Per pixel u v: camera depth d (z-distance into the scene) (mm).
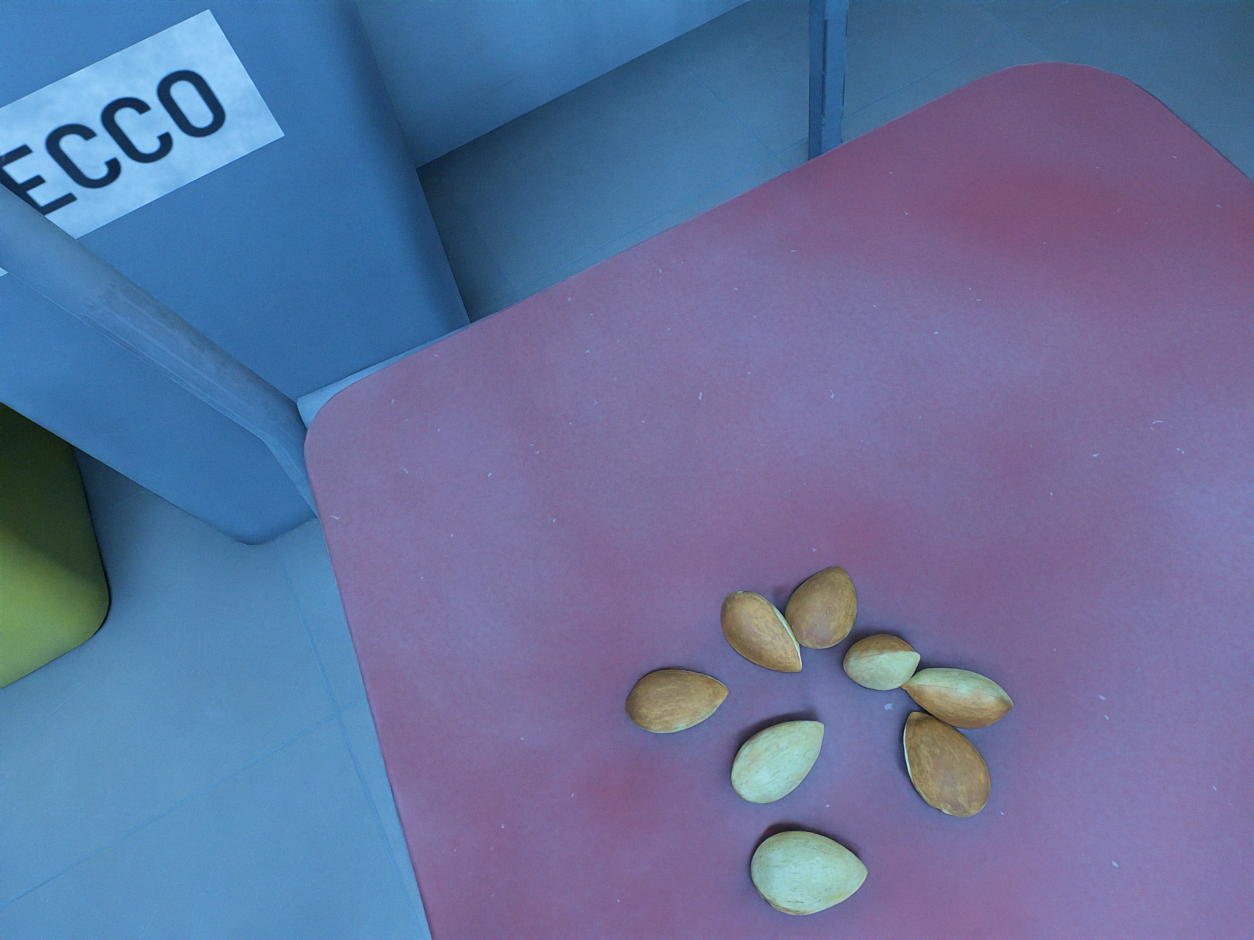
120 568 925
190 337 356
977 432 339
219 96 534
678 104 1122
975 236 383
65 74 485
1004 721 290
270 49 529
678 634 320
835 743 295
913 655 276
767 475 345
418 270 724
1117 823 271
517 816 299
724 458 351
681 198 1046
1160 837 267
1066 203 383
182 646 871
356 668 832
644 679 302
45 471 903
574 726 311
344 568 354
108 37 481
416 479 369
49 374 626
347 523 364
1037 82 419
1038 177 392
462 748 313
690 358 376
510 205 1084
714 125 1095
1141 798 273
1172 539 309
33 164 511
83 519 935
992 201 390
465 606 338
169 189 563
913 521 327
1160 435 327
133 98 510
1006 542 318
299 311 694
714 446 354
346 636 849
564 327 394
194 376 363
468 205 1096
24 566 786
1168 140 391
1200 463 320
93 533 941
